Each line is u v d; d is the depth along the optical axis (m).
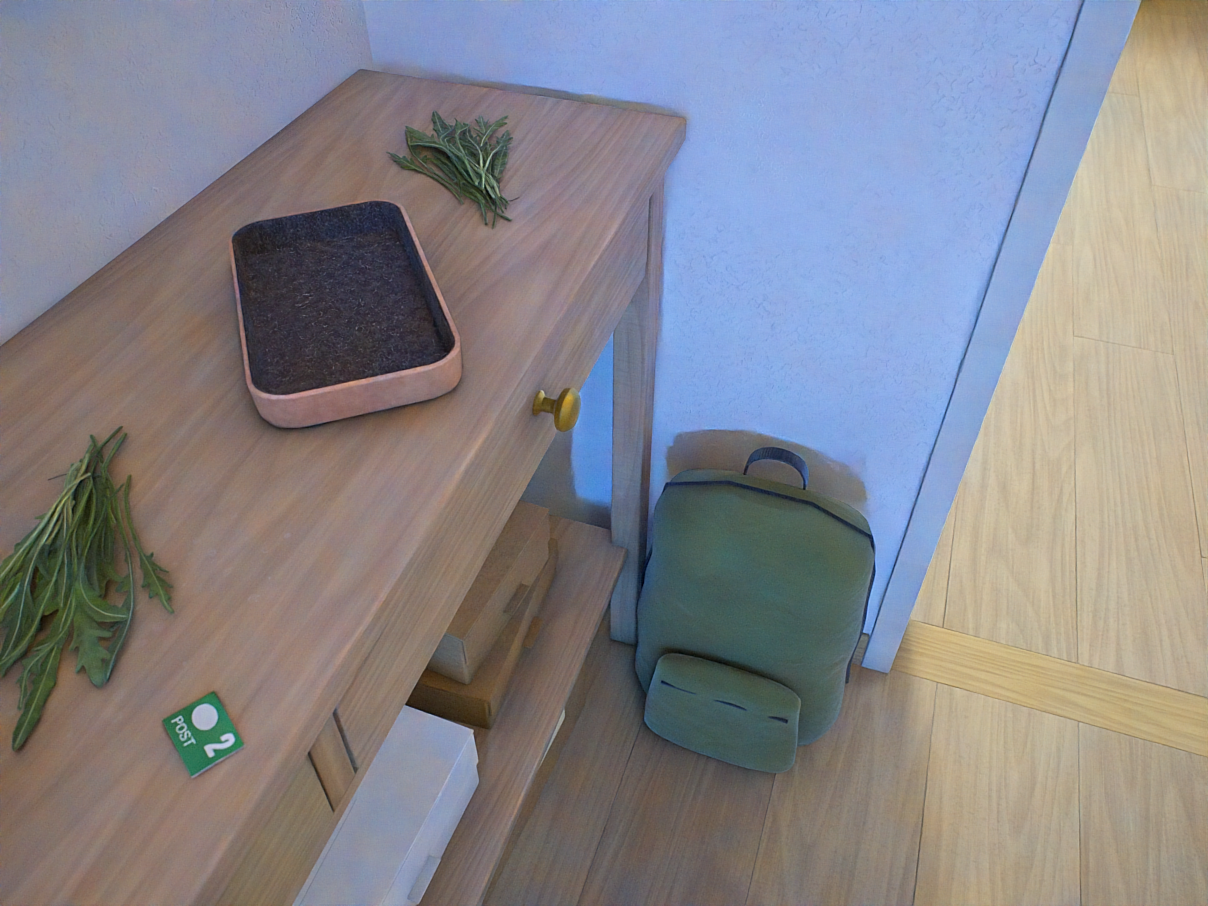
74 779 0.424
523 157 0.841
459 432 0.586
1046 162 0.839
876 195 0.921
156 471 0.561
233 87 0.813
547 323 0.666
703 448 1.222
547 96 0.966
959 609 1.471
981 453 1.719
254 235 0.708
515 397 0.620
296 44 0.880
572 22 0.906
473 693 1.040
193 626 0.483
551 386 0.748
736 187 0.964
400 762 0.934
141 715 0.446
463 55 0.967
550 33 0.921
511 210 0.776
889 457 1.131
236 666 0.466
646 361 1.045
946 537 1.576
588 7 0.892
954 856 1.198
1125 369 1.891
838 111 0.879
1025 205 0.870
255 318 0.659
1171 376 1.875
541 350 0.649
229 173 0.820
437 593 0.617
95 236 0.709
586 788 1.262
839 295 1.008
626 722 1.332
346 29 0.948
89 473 0.545
